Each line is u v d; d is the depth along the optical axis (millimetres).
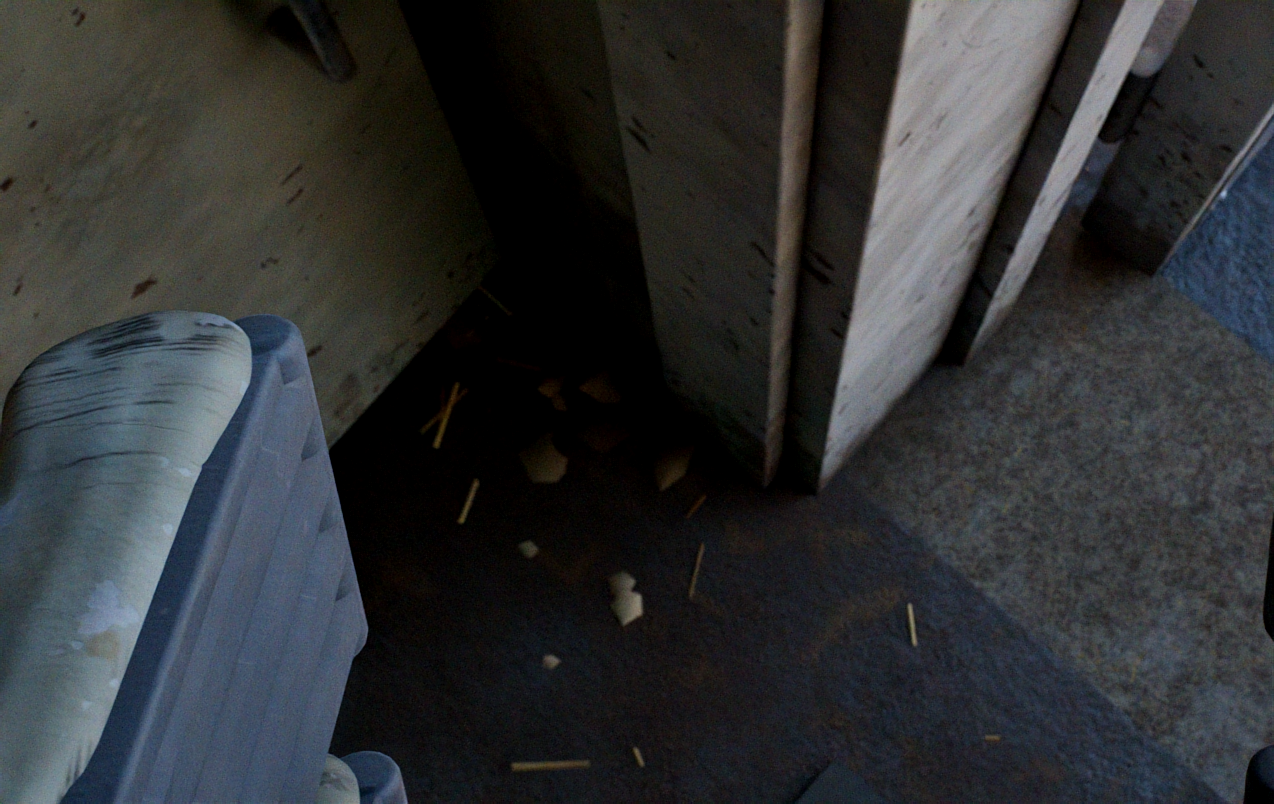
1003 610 1265
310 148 881
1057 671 1257
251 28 762
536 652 1273
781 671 1264
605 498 1288
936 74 633
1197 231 1300
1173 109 1064
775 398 1038
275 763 103
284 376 107
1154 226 1211
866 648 1264
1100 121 938
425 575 1284
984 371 1287
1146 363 1283
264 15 763
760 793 1252
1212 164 1086
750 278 841
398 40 876
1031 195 958
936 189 797
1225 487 1267
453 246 1126
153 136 759
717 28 609
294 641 108
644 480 1288
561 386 1300
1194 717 1246
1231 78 993
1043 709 1253
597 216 1075
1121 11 744
